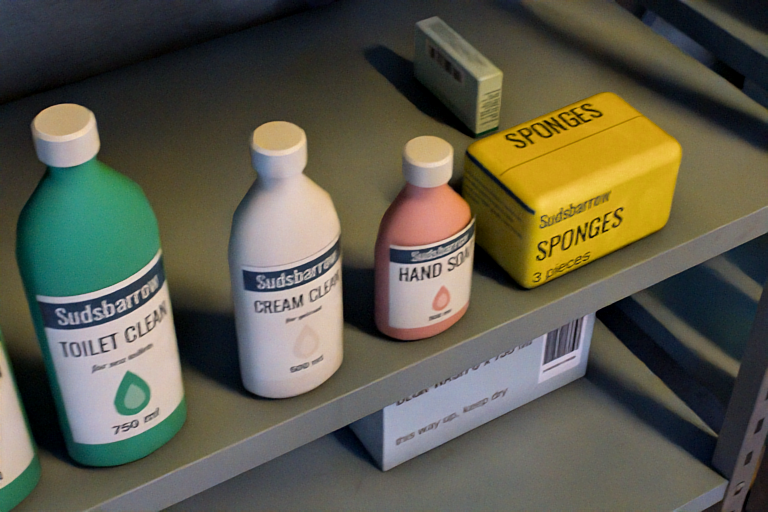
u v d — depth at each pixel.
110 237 0.650
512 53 1.116
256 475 1.250
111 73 1.092
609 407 1.316
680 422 1.301
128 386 0.723
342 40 1.132
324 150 1.010
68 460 0.775
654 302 1.434
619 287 0.915
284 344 0.771
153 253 0.684
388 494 1.232
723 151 1.009
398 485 1.240
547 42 1.129
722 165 0.995
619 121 0.897
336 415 0.823
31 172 0.989
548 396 1.327
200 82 1.082
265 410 0.805
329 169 0.992
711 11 1.169
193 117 1.044
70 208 0.635
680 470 1.254
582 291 0.891
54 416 0.802
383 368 0.833
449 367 0.860
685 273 1.470
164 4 1.106
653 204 0.899
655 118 1.043
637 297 1.440
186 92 1.071
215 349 0.846
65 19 1.063
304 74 1.091
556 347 1.282
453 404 1.243
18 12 1.036
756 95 1.503
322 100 1.062
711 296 1.441
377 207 0.957
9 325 0.863
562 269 0.884
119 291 0.674
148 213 0.672
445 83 1.032
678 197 0.966
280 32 1.142
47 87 1.094
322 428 0.824
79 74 1.103
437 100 1.055
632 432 1.291
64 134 0.611
